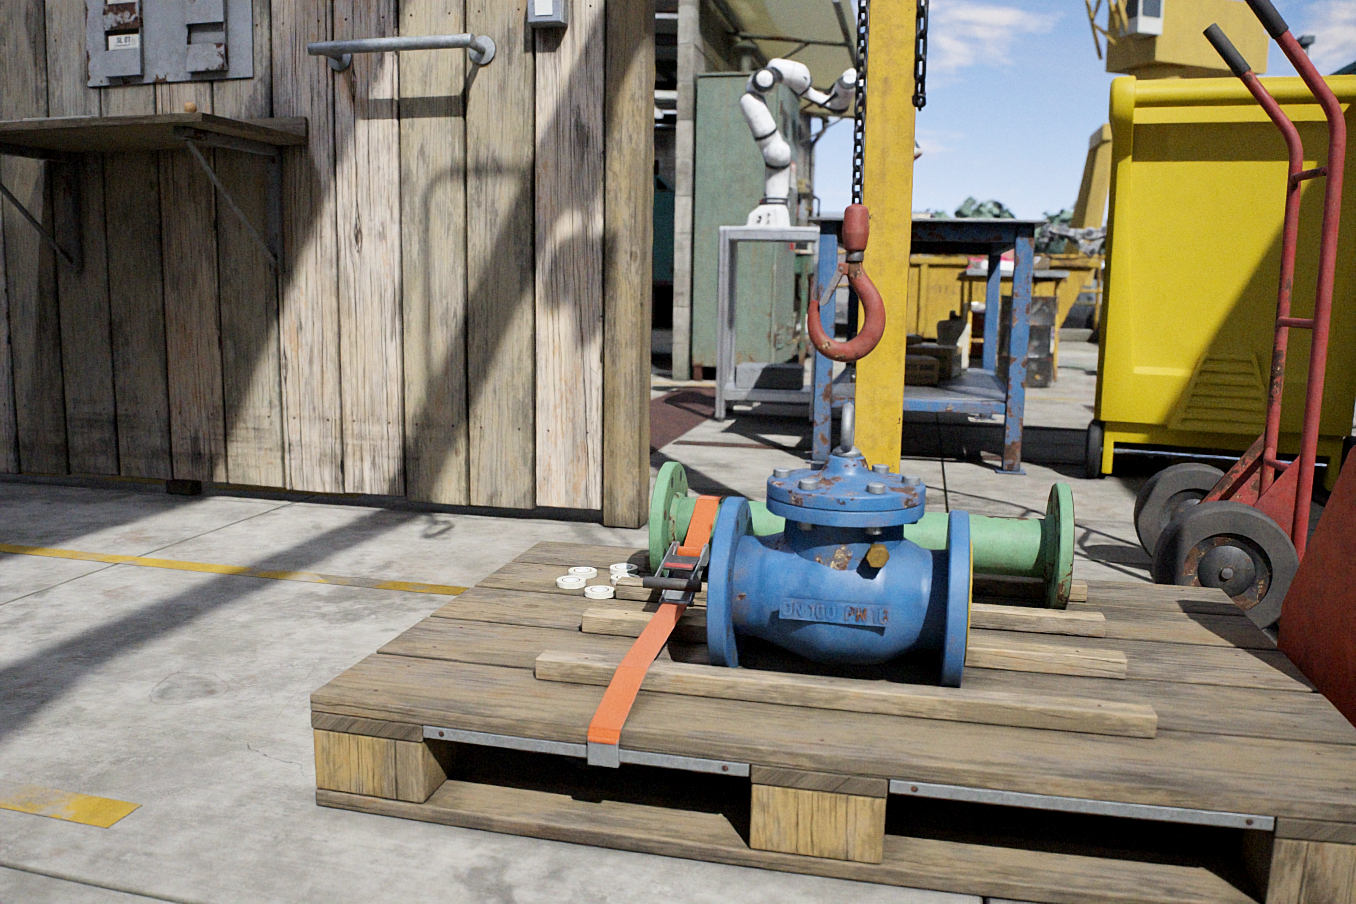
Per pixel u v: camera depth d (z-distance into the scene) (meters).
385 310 2.812
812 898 1.099
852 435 1.305
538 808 1.237
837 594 1.235
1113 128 3.268
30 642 1.805
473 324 2.761
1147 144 3.337
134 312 2.989
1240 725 1.192
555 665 1.301
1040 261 7.326
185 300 2.945
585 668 1.293
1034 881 1.092
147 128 2.469
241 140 2.638
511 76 2.640
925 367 4.223
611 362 2.695
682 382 6.793
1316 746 1.134
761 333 6.727
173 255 2.932
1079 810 1.064
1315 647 1.464
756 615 1.286
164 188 2.908
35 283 3.052
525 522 2.805
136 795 1.280
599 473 2.746
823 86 9.563
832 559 1.243
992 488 3.390
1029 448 4.254
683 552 1.566
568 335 2.709
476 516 2.868
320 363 2.879
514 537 2.640
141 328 2.991
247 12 2.767
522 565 1.837
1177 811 1.042
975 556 1.580
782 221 4.834
